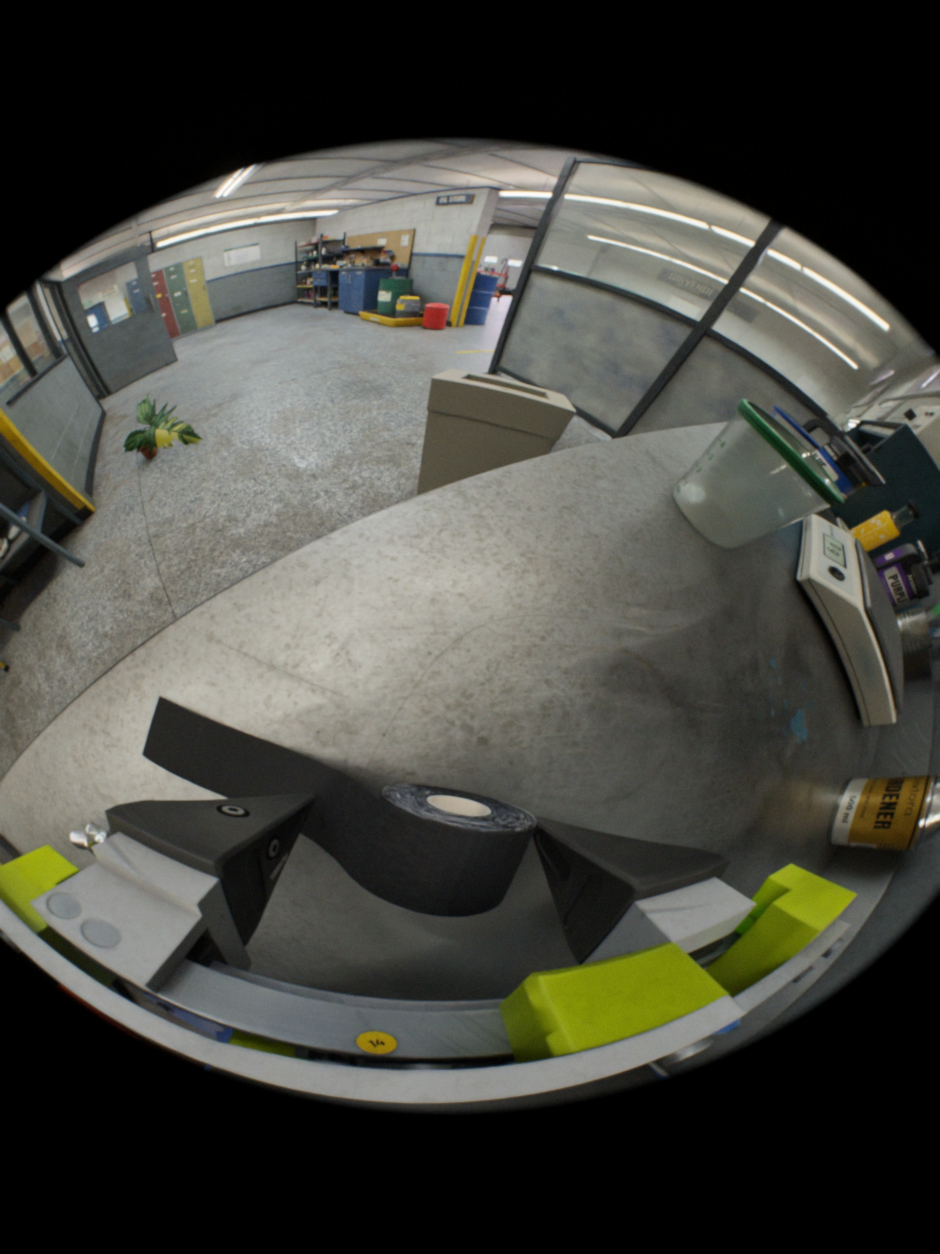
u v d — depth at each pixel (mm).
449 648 124
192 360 1669
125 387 1472
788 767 127
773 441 86
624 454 190
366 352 1767
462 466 900
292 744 103
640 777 116
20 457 372
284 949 64
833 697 156
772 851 104
